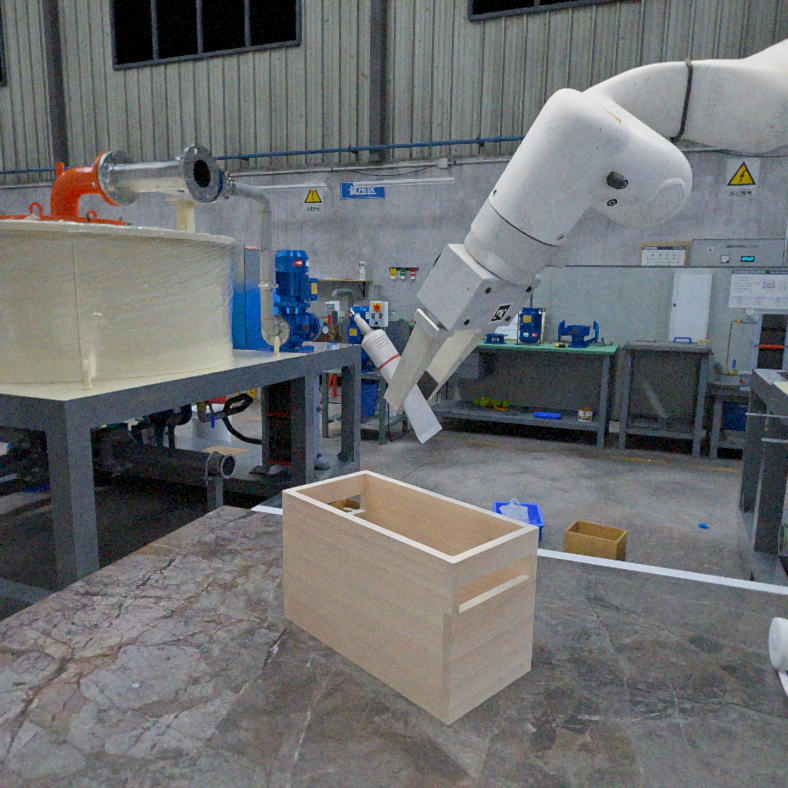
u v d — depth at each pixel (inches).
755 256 249.45
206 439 175.66
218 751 21.11
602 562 36.36
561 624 29.40
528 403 235.84
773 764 20.96
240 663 25.98
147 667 25.61
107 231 89.89
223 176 108.67
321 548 26.92
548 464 184.54
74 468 80.20
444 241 306.65
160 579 33.12
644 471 179.20
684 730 22.50
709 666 26.33
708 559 121.80
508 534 24.06
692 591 32.81
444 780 20.05
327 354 139.18
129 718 22.62
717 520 142.34
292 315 137.23
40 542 124.29
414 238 311.98
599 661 26.55
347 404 154.52
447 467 179.77
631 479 171.54
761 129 22.94
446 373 26.47
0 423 82.93
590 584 33.39
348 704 23.57
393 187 311.99
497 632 23.86
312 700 23.76
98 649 26.79
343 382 154.01
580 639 28.18
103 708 23.12
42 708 23.07
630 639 28.25
